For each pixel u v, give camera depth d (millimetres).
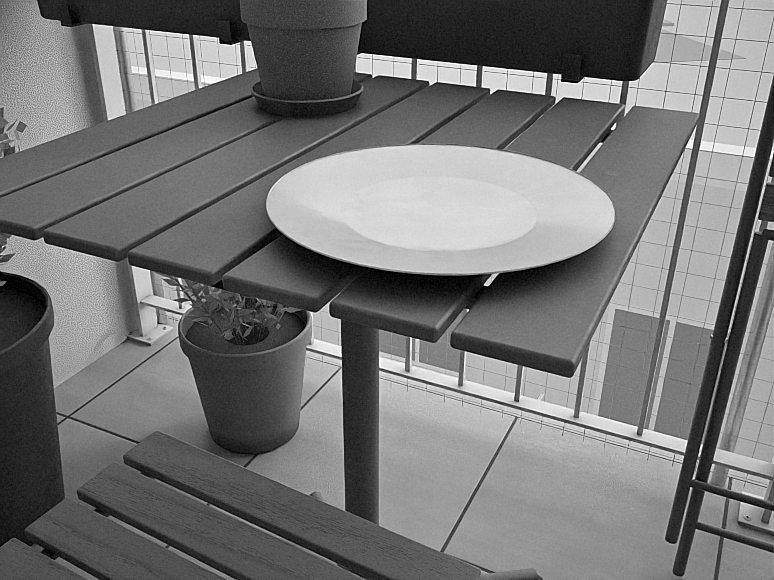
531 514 1340
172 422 1556
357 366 884
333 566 658
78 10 1296
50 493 1275
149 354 1772
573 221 594
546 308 500
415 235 585
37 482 1232
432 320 486
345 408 922
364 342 870
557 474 1428
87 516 707
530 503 1363
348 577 648
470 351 474
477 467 1444
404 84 1015
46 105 1486
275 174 715
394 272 544
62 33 1484
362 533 691
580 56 962
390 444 1500
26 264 1523
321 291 519
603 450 1488
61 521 702
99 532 691
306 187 651
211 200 665
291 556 668
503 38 1007
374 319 495
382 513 1340
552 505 1359
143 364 1737
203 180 701
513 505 1358
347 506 995
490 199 649
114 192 678
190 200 659
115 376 1695
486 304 504
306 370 1719
